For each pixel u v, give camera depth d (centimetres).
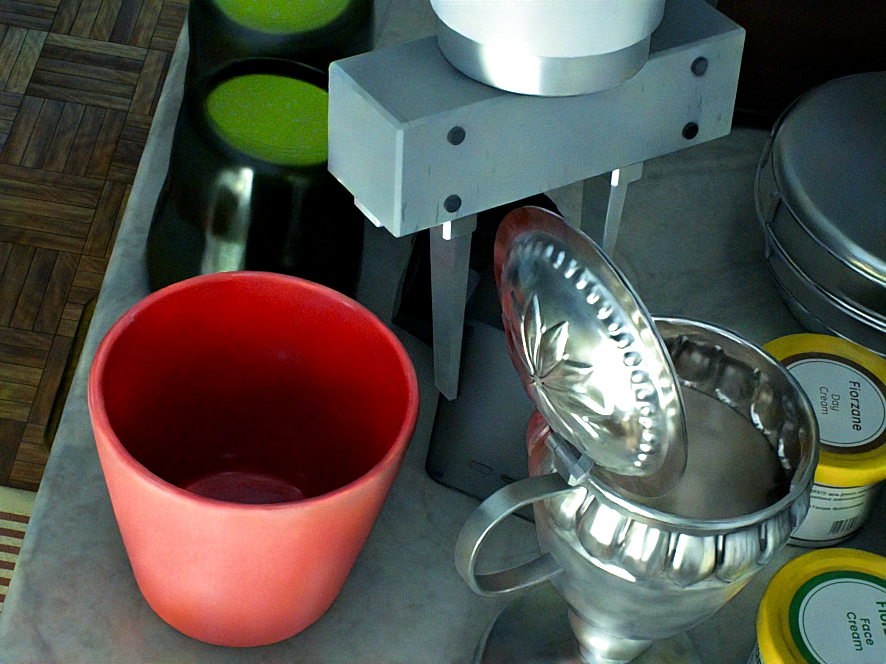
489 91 59.7
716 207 87.1
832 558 66.8
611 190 66.6
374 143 59.5
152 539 62.2
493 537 72.1
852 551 67.2
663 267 83.8
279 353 68.1
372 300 79.9
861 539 74.5
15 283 198.4
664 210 86.4
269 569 62.2
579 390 49.7
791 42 87.4
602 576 57.4
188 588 63.7
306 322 67.1
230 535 60.2
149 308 64.7
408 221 60.1
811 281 77.3
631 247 84.4
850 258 75.6
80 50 226.1
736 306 82.7
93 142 215.1
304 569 63.0
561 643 66.6
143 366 65.7
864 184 78.3
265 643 67.0
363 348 66.2
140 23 231.1
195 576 62.8
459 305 65.8
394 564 70.6
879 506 75.8
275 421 70.1
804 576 66.3
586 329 48.9
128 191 210.3
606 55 59.1
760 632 64.7
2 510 177.3
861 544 74.3
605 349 48.7
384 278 80.9
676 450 49.4
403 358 64.6
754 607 71.5
